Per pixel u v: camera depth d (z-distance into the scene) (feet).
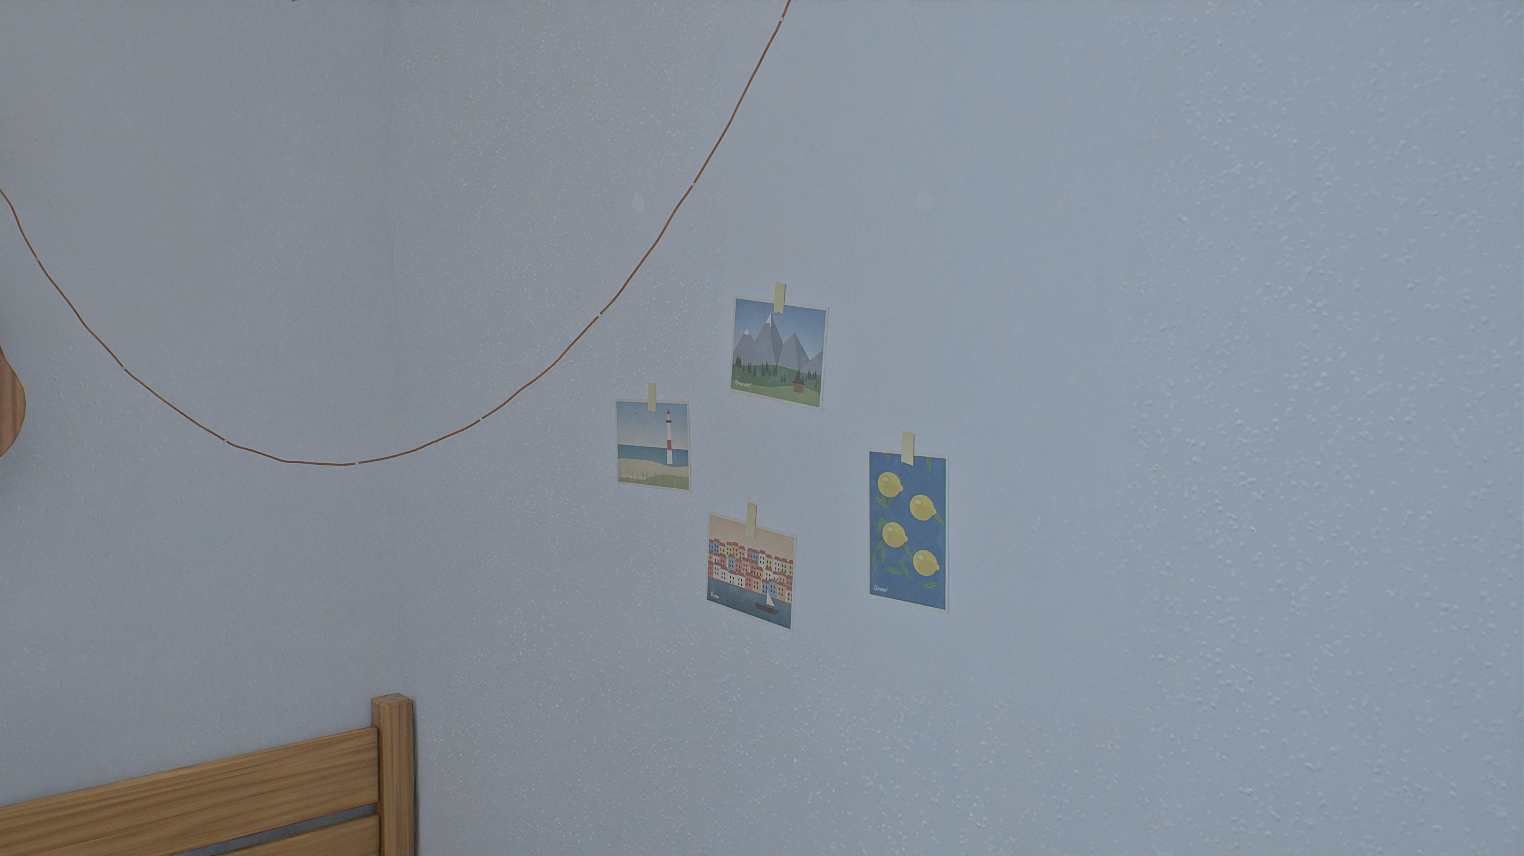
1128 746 3.564
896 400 4.139
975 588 3.939
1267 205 3.177
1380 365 2.995
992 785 3.933
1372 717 3.056
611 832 5.513
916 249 4.039
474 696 6.354
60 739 5.917
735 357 4.719
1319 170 3.076
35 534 5.779
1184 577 3.405
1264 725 3.261
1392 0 2.929
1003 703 3.883
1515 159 2.759
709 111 4.754
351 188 6.570
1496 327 2.806
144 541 6.077
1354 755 3.093
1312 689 3.162
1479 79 2.803
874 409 4.214
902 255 4.084
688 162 4.863
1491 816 2.870
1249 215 3.214
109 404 5.928
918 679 4.136
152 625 6.132
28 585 5.778
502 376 5.977
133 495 6.028
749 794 4.806
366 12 6.542
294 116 6.355
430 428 6.540
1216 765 3.367
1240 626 3.294
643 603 5.243
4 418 5.381
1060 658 3.718
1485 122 2.799
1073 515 3.656
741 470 4.734
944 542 4.018
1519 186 2.757
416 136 6.474
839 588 4.384
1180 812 3.454
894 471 4.160
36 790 5.871
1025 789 3.839
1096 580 3.611
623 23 5.120
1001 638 3.875
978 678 3.950
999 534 3.858
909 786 4.193
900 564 4.163
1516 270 2.770
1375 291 2.994
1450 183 2.859
